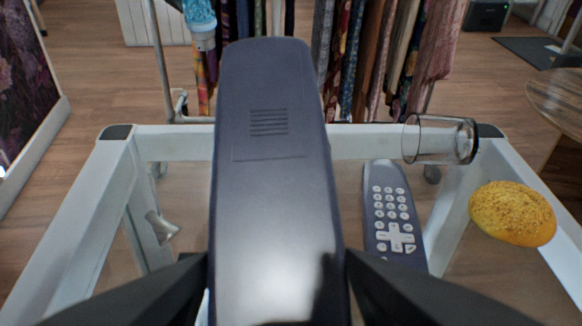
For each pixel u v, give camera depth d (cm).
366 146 48.6
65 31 318.5
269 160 14.2
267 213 13.3
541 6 358.1
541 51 315.3
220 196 13.6
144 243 56.0
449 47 133.3
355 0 145.4
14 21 168.7
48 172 176.2
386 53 147.2
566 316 126.6
